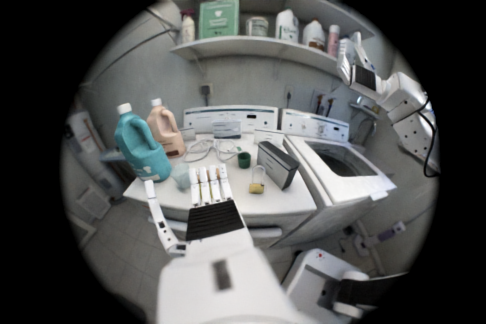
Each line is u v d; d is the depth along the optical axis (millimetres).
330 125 633
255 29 262
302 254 545
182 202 234
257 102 717
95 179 565
